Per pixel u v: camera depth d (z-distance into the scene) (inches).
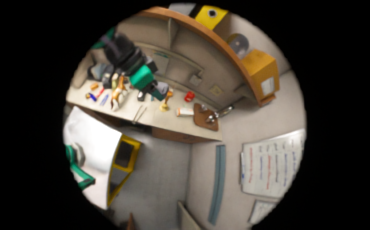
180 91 26.83
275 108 11.43
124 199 21.04
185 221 20.51
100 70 8.65
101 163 7.46
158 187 36.57
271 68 4.72
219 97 28.76
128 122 37.18
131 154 32.37
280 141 8.79
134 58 2.55
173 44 11.00
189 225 16.31
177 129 20.81
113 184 21.98
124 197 21.83
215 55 12.71
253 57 7.08
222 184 22.43
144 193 30.23
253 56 6.99
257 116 18.14
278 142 9.36
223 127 33.74
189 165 53.00
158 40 9.50
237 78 17.57
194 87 25.71
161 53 13.13
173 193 39.12
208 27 3.43
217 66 15.82
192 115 23.44
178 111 20.53
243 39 3.96
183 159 53.31
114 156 10.37
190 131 22.87
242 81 17.89
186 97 24.79
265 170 10.55
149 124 17.19
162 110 19.92
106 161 8.35
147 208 25.33
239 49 5.88
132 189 27.58
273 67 4.23
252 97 15.56
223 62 14.05
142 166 37.39
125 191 24.40
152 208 26.90
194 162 48.42
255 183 11.48
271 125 12.68
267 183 7.90
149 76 3.98
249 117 21.39
